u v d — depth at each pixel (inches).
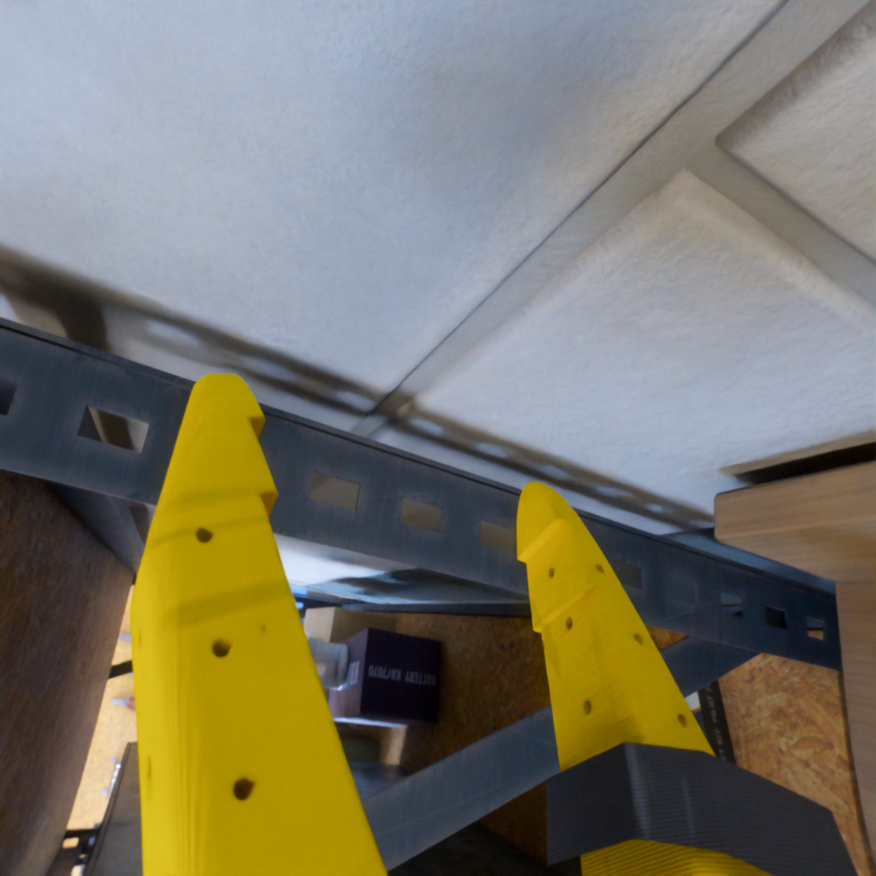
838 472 7.72
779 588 12.40
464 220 5.27
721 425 8.25
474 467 11.92
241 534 2.19
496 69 3.91
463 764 8.37
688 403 7.80
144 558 2.04
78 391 6.91
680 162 4.52
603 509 13.22
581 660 3.18
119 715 117.47
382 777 29.60
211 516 2.17
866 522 7.34
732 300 5.68
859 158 4.06
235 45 4.05
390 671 29.84
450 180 4.86
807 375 6.69
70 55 4.38
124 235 6.39
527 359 7.37
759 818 2.56
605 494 12.14
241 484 2.33
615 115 4.08
